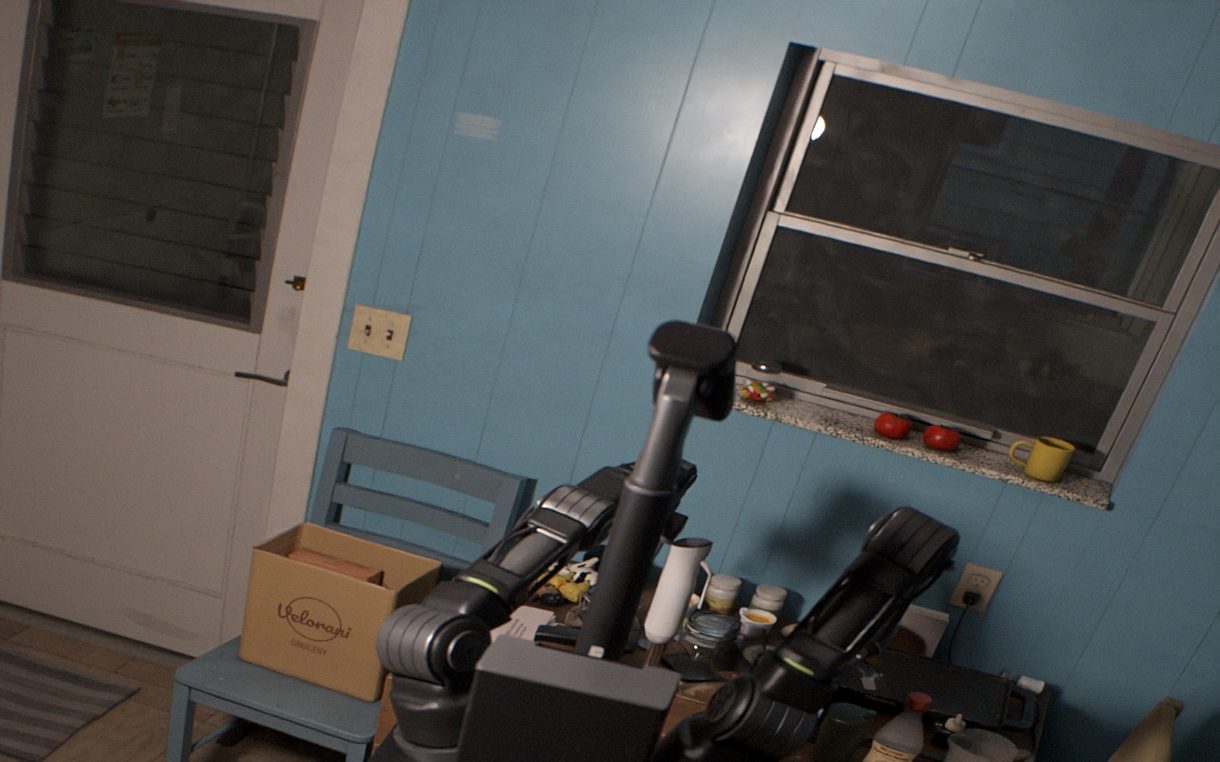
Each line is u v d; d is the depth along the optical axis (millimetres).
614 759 1610
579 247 2625
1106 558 2750
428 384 2874
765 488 2839
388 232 2692
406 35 2438
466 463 2904
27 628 3665
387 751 1897
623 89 2419
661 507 1574
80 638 3671
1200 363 2476
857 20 2251
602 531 1982
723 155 2455
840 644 1799
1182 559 2711
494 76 2454
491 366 2818
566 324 2727
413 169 2600
